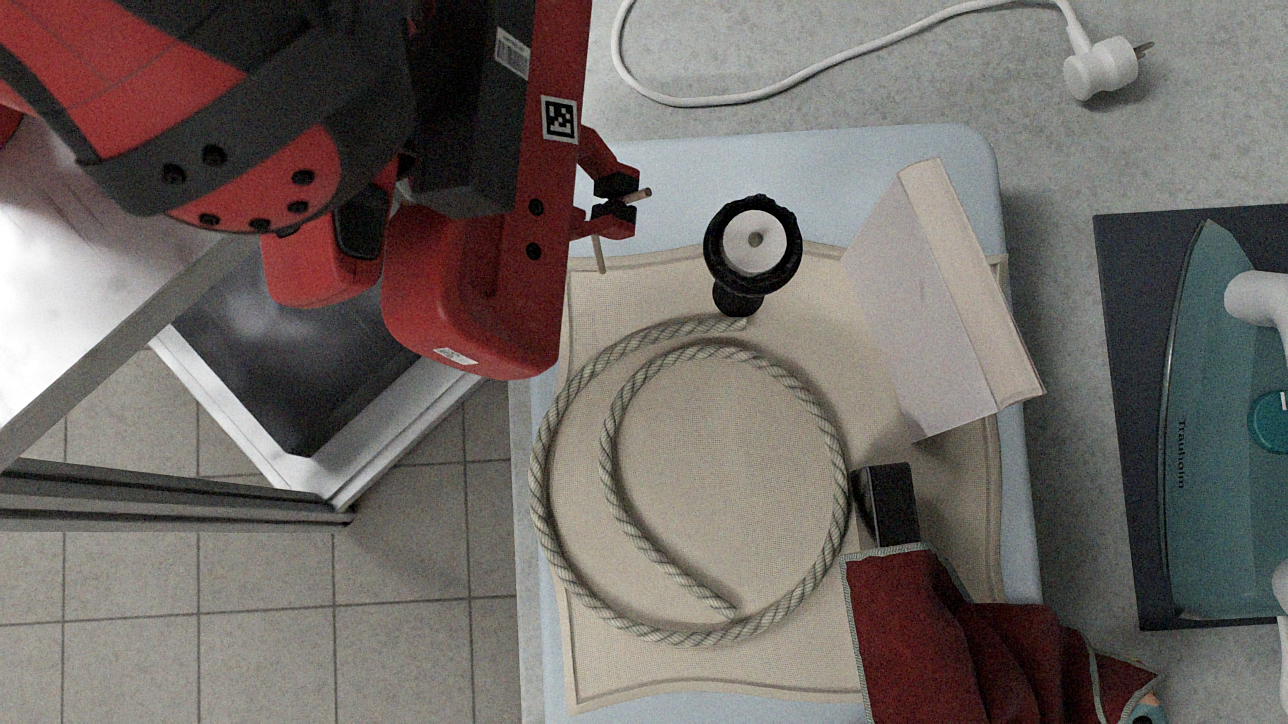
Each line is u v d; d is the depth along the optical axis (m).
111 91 0.312
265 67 0.312
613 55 0.890
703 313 0.774
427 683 1.724
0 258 0.750
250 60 0.313
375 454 1.623
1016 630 0.734
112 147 0.328
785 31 0.897
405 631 1.735
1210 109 0.883
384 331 1.544
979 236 0.780
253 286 1.555
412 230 0.523
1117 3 0.896
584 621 0.747
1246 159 0.877
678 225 0.784
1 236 0.752
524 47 0.444
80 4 0.293
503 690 1.721
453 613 1.738
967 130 0.791
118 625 1.743
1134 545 0.834
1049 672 0.735
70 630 1.743
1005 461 0.759
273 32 0.313
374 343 1.542
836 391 0.766
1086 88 0.858
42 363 0.740
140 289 0.745
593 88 0.893
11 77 0.314
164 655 1.736
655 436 0.764
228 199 0.342
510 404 0.860
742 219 0.642
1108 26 0.894
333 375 1.537
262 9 0.310
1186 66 0.888
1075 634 0.809
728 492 0.758
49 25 0.296
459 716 1.717
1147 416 0.846
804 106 0.888
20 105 0.425
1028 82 0.888
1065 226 0.872
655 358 0.771
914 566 0.684
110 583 1.752
